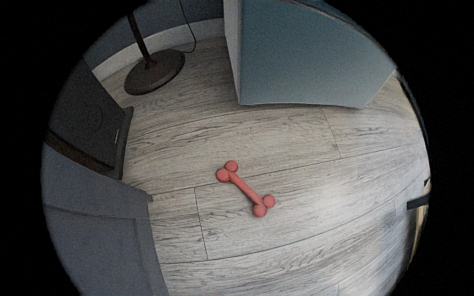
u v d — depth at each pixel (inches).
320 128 18.22
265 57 10.55
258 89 14.56
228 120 18.32
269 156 17.41
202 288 14.44
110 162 14.74
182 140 17.82
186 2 12.39
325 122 18.43
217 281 14.66
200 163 17.26
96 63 16.18
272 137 17.87
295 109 18.73
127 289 6.92
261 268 14.97
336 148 17.69
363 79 11.35
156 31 17.22
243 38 8.63
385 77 9.31
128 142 17.90
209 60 20.74
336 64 10.36
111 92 20.17
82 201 5.50
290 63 11.13
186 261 15.10
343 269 14.52
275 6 5.40
